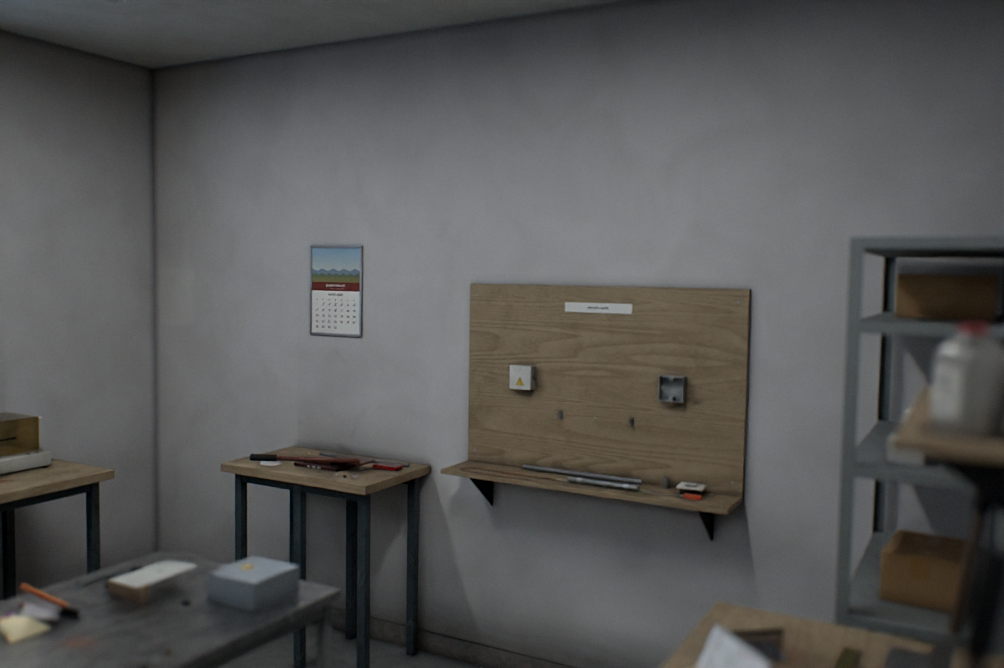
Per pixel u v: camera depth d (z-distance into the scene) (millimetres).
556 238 3771
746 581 3450
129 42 4337
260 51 4472
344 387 4363
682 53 3472
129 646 2199
